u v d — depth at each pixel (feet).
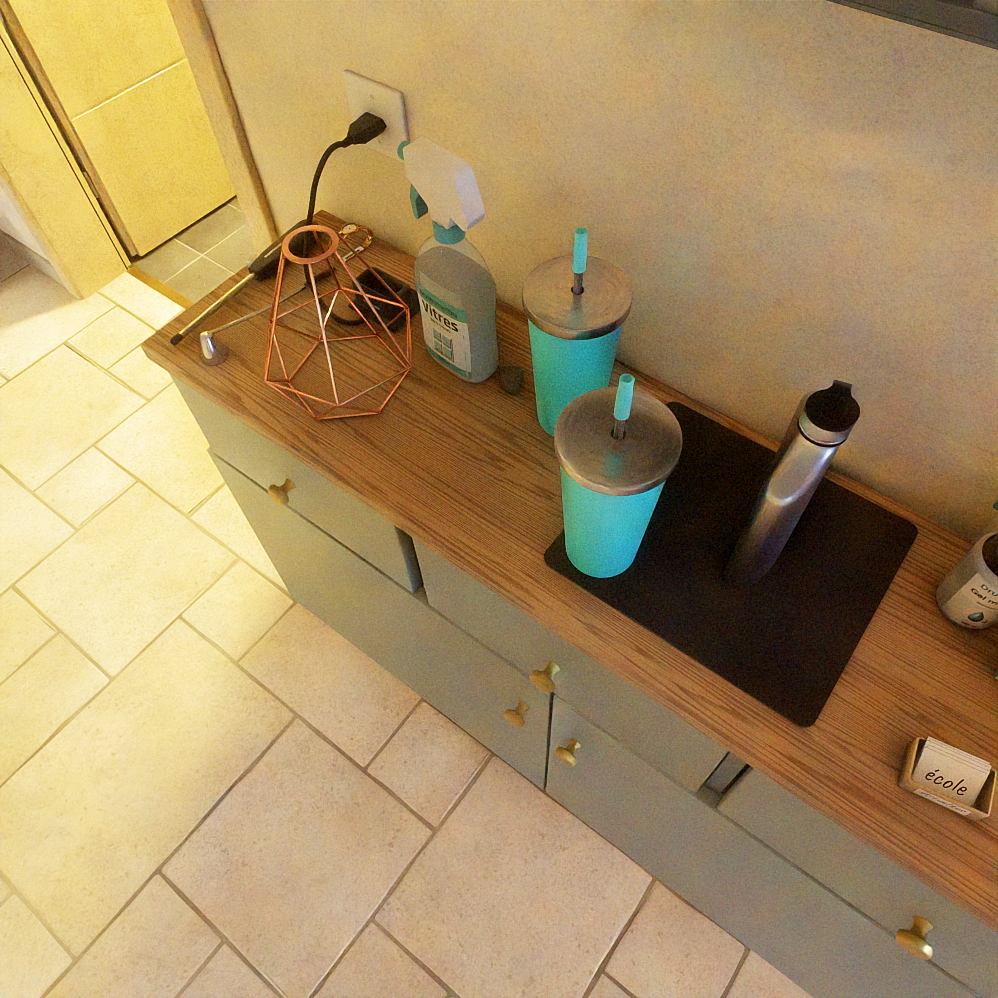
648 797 3.100
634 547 2.320
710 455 2.701
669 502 2.601
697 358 2.777
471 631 3.032
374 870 4.428
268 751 4.812
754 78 1.963
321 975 4.156
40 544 5.673
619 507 2.036
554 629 2.426
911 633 2.337
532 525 2.581
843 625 2.346
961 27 1.452
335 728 4.876
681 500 2.604
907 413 2.382
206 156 7.301
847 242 2.115
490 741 4.245
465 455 2.745
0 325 6.926
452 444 2.773
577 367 2.400
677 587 2.430
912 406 2.353
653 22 2.024
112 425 6.263
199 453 6.084
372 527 2.891
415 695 4.977
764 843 2.649
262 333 3.101
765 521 2.086
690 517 2.567
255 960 4.203
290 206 3.774
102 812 4.642
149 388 6.468
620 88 2.217
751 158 2.118
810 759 2.147
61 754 4.837
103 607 5.380
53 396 6.451
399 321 3.088
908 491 2.598
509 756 4.209
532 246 2.905
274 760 4.780
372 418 2.849
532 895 4.336
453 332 2.732
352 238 3.402
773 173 2.108
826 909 2.700
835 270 2.196
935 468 2.462
